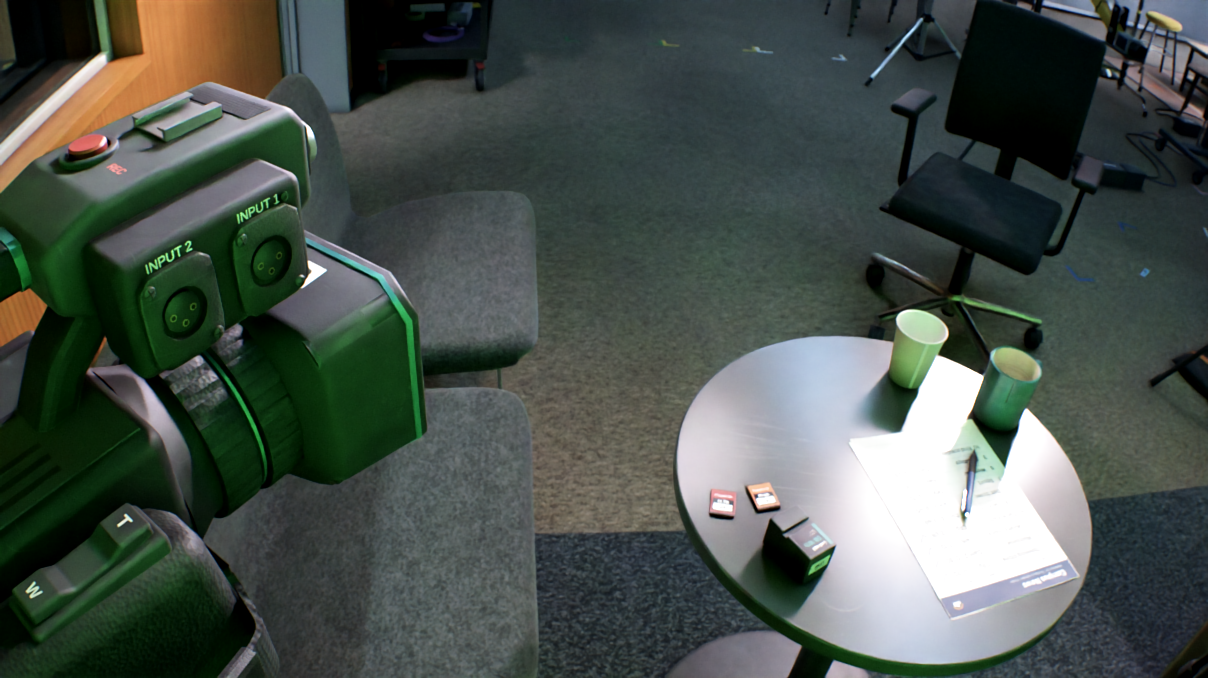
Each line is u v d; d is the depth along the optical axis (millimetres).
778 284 2774
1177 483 2098
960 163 2547
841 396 1191
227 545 1295
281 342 294
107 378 265
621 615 1747
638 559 1869
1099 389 2433
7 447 230
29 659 189
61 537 219
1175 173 4035
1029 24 2274
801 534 925
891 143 3802
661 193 3217
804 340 1291
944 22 5848
